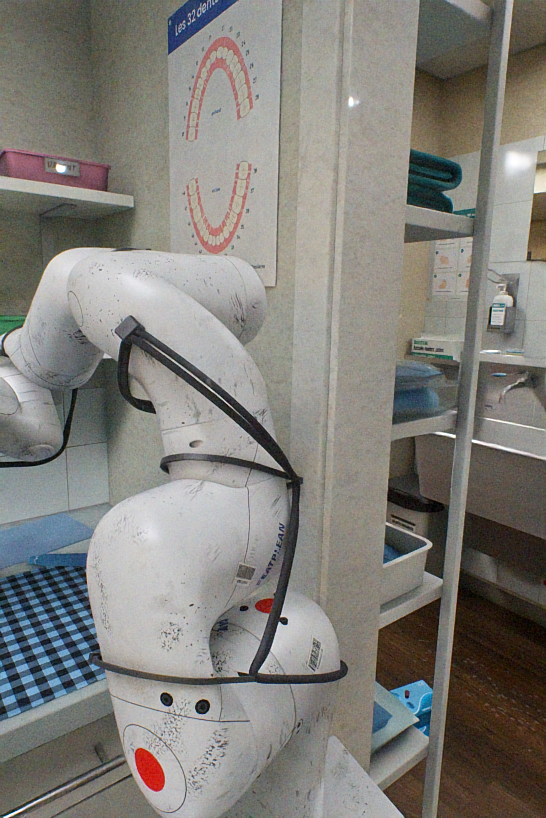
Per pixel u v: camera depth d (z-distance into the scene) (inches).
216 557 12.42
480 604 99.86
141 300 13.94
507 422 92.51
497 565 99.09
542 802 59.81
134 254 15.74
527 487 73.29
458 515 38.66
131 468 45.23
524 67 87.03
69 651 28.60
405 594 38.93
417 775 62.90
